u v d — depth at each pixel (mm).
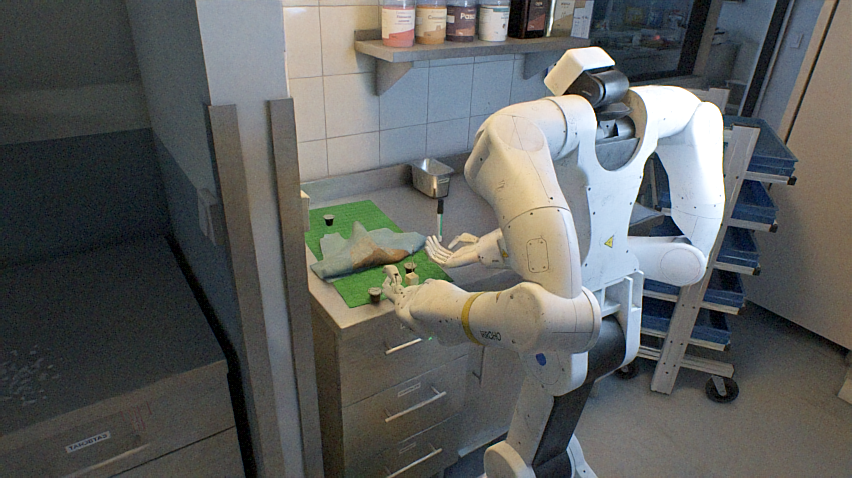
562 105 826
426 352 1474
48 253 1449
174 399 1117
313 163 1782
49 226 1423
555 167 919
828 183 2419
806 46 4288
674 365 2258
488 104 2108
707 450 2079
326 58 1658
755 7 6049
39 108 1306
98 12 1294
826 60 2316
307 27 1586
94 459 1070
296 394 1160
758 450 2089
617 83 882
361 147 1862
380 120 1860
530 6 1806
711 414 2248
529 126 772
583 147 850
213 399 1173
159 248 1517
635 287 1047
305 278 1038
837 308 2510
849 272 2434
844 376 2492
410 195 1919
